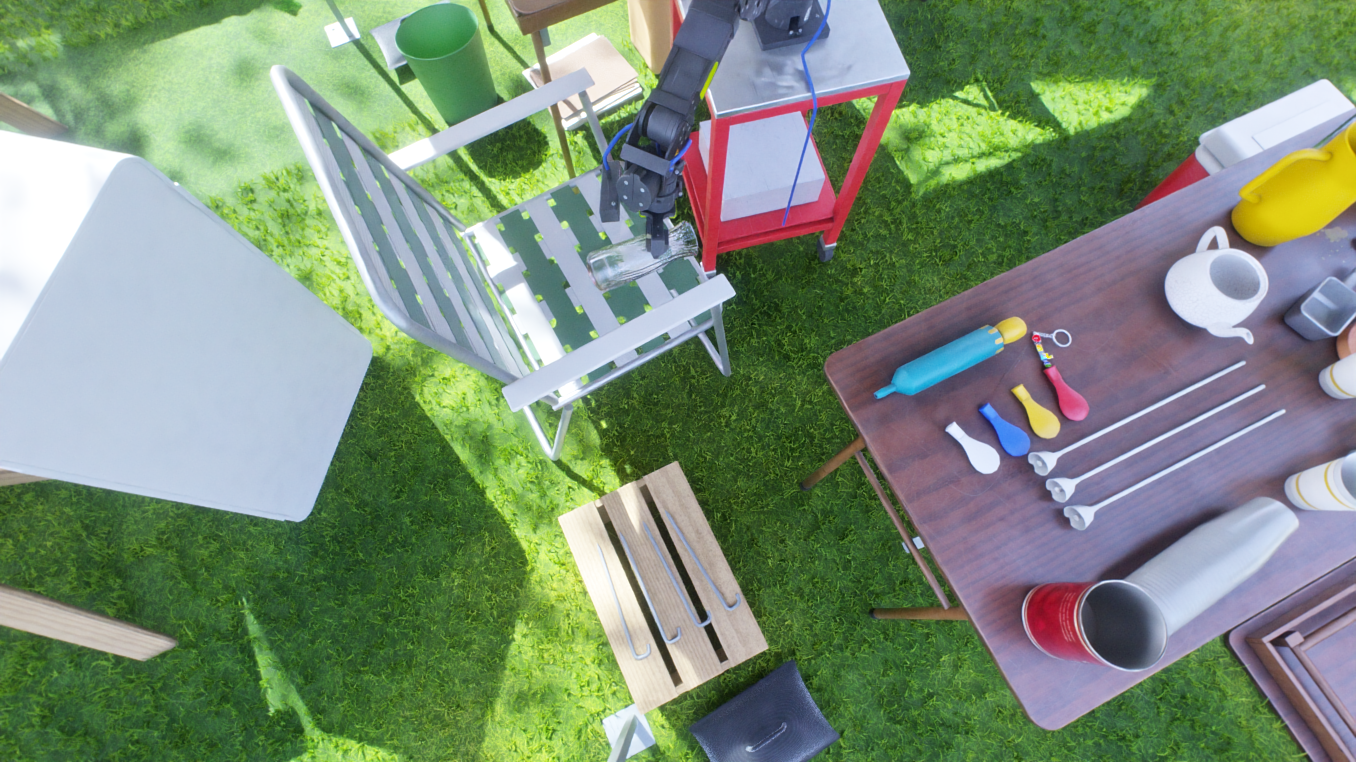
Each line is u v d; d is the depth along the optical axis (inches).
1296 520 36.58
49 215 38.06
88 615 54.78
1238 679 60.13
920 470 37.83
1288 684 58.35
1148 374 39.48
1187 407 38.78
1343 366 37.59
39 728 60.28
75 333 38.86
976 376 39.62
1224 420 38.49
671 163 36.16
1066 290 41.37
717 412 68.65
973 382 39.50
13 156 39.46
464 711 60.09
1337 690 59.26
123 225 40.44
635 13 79.56
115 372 41.91
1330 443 37.95
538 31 53.98
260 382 55.18
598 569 53.42
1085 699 33.85
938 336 40.50
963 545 36.44
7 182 38.86
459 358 37.62
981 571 35.98
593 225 58.46
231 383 51.96
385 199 43.13
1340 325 38.96
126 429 43.52
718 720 57.99
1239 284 40.23
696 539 54.06
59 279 37.32
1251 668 59.96
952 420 38.76
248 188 79.23
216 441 51.63
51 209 38.19
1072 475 37.59
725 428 68.25
